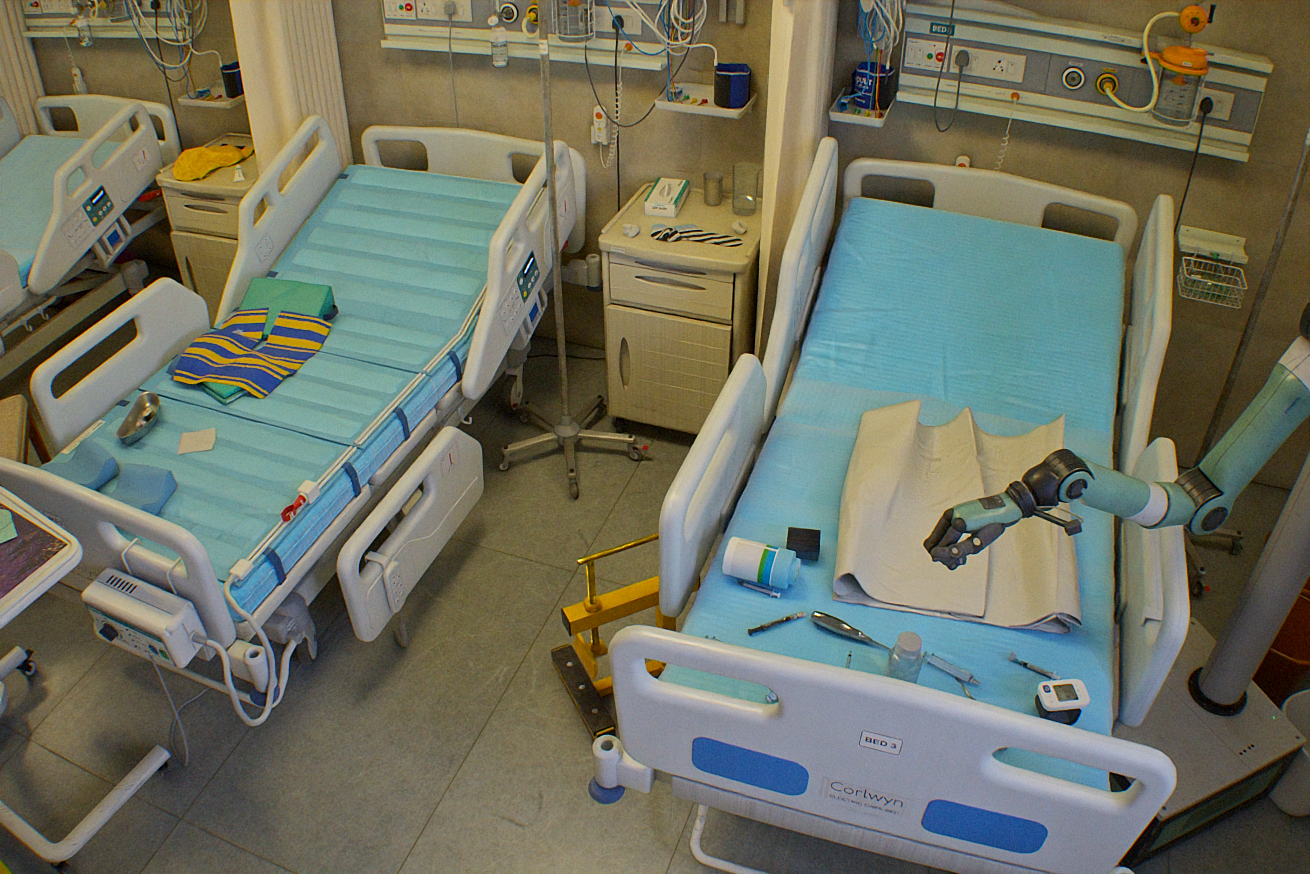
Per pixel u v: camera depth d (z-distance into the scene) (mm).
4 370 3593
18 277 3346
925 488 2278
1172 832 2128
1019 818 1538
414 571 2734
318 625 2874
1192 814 2108
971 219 2906
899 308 2756
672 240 3179
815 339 2734
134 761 2449
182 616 1991
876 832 1693
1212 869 2198
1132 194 3004
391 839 2314
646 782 1855
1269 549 2005
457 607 2947
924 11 2823
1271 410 1631
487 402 3790
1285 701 2313
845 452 2407
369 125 3843
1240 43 2624
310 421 2659
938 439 2423
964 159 3112
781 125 2832
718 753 1696
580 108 3503
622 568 3088
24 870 2152
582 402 3792
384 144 3872
